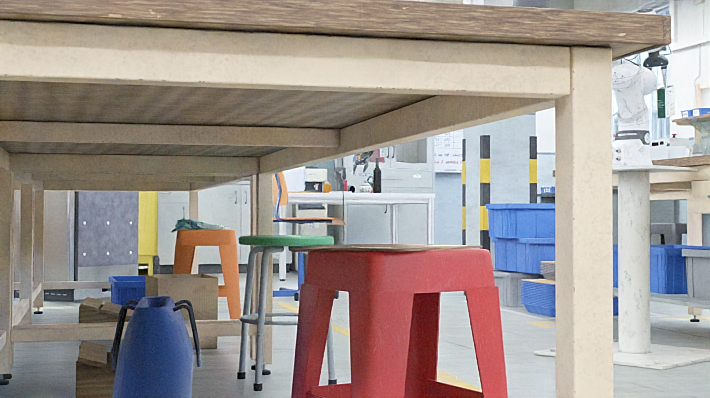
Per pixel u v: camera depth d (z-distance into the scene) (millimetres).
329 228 10192
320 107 1869
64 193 6148
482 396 1970
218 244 4760
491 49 1161
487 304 1897
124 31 1060
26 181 4129
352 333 1824
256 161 3391
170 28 1073
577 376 1174
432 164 9999
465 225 6818
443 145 10490
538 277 5973
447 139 10501
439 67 1145
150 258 8526
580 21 1145
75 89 1612
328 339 3159
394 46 1133
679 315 5481
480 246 2008
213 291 4062
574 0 10883
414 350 2159
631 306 3841
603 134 1188
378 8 1087
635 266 3839
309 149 2620
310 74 1108
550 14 1136
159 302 2647
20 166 3206
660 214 8862
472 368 3542
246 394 3017
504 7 1123
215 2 1044
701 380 3296
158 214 9258
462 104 1545
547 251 5921
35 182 4739
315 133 2281
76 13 1010
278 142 2260
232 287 4751
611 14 1155
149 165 3304
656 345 4080
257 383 3079
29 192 4411
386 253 1801
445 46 1147
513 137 6576
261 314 3097
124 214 6531
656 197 7978
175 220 9294
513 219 5964
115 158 3278
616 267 4873
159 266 8508
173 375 2325
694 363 3679
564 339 1198
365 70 1124
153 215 8501
